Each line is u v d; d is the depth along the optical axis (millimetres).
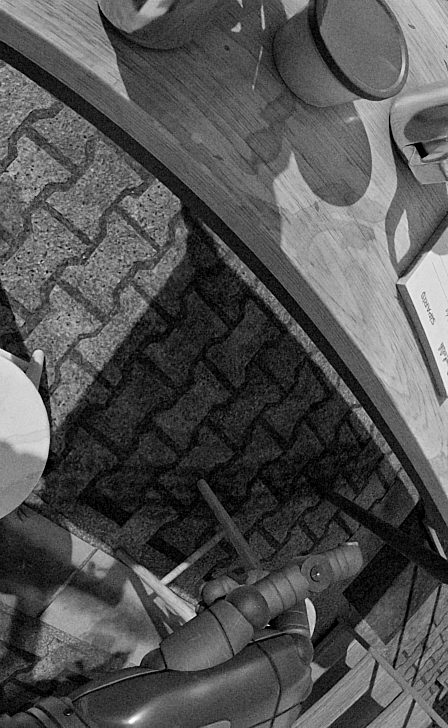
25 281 1016
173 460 1215
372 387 368
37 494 1211
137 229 996
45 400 1122
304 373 1163
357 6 176
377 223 294
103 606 1373
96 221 980
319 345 475
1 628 1353
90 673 1478
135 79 248
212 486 1260
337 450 1267
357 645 1552
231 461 1238
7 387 644
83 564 1309
